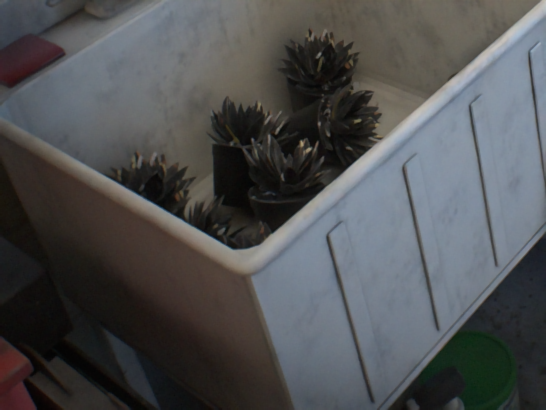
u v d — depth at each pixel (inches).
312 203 40.15
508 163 50.62
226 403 47.19
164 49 57.26
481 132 47.80
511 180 51.22
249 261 38.09
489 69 47.37
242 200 57.43
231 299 40.35
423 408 59.73
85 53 53.40
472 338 70.21
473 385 67.01
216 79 60.72
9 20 53.88
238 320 40.98
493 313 77.99
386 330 45.85
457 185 47.56
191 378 48.79
